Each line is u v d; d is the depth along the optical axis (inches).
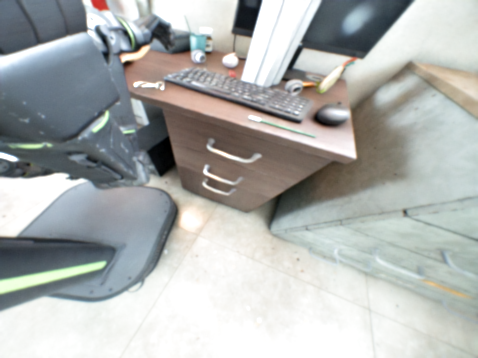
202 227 31.71
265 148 14.32
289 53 15.77
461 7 15.91
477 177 8.32
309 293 26.26
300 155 13.41
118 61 10.26
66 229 21.09
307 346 22.08
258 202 26.03
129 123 11.94
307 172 14.94
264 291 25.77
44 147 4.52
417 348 23.20
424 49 19.04
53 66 3.12
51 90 3.23
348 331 23.61
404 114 15.63
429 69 16.41
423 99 14.53
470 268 12.89
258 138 13.59
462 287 16.72
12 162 15.05
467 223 8.94
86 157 5.95
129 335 20.93
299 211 24.06
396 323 24.88
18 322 20.62
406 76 18.83
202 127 15.18
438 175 9.99
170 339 21.09
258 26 14.01
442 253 12.08
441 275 16.17
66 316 21.45
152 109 34.10
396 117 16.42
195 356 20.35
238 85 15.65
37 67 2.89
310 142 11.38
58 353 19.30
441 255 12.07
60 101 3.48
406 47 19.44
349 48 16.98
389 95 19.80
